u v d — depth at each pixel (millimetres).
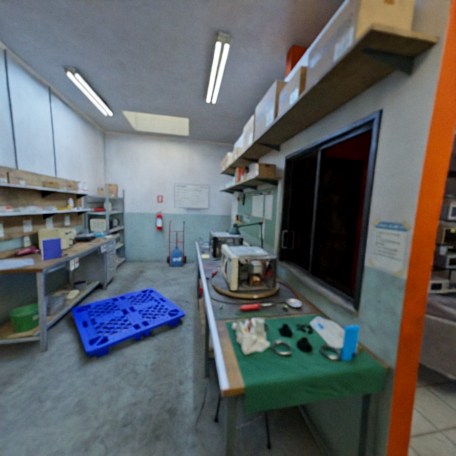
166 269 4868
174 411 1559
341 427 1185
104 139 4871
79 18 1898
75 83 2841
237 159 2722
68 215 3452
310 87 1045
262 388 776
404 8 813
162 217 5349
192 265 5275
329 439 1284
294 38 1994
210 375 1892
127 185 5090
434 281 3815
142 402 1619
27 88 2632
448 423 1593
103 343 2167
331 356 942
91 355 2054
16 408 1565
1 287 2299
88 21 1921
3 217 2283
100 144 4680
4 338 2077
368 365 896
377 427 969
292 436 1430
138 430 1429
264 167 1946
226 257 1676
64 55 2381
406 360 888
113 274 3953
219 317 1223
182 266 5136
